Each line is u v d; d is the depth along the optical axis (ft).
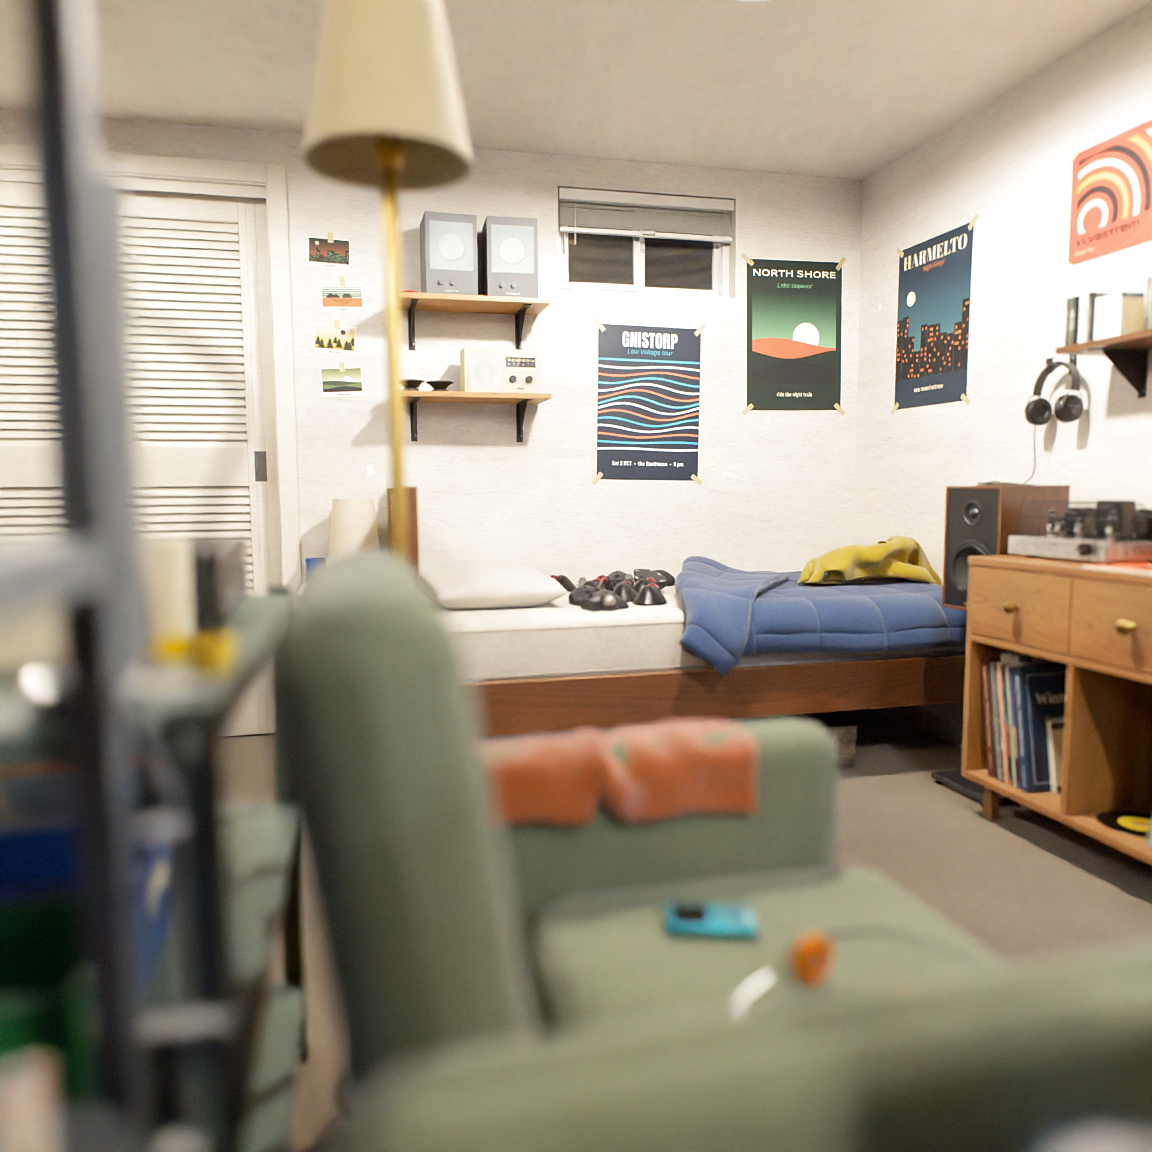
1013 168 9.207
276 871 3.774
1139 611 6.210
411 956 1.783
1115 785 7.031
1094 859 7.138
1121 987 1.929
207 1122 2.102
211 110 9.570
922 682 9.108
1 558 1.277
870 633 8.764
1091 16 7.790
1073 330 7.779
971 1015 1.827
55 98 1.770
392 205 4.063
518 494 11.190
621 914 3.404
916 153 10.751
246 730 10.886
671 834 3.753
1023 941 5.860
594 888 3.693
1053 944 5.819
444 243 10.104
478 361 10.399
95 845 1.918
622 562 11.597
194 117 9.746
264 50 8.279
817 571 10.096
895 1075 1.656
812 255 11.821
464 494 11.030
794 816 3.884
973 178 9.795
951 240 10.174
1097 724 6.934
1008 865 7.037
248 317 10.453
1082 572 6.677
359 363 10.592
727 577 10.479
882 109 9.674
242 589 4.117
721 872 3.825
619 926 3.312
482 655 8.097
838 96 9.345
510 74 8.794
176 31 7.926
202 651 1.894
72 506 1.846
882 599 9.072
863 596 9.170
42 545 1.528
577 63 8.578
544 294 11.033
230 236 10.358
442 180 4.376
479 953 1.853
